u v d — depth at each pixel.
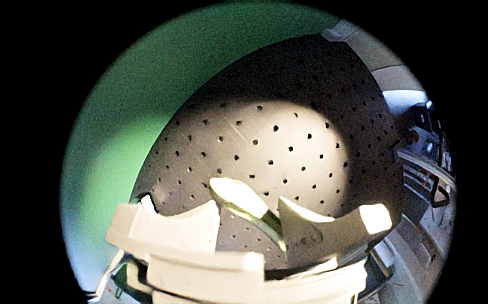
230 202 0.122
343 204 0.317
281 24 0.061
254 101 0.211
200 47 0.075
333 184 0.287
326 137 0.238
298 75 0.176
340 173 0.273
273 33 0.091
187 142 0.247
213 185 0.114
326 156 0.257
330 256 0.057
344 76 0.156
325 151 0.252
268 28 0.073
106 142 0.081
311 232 0.069
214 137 0.245
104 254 0.238
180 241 0.057
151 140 0.219
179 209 0.327
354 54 0.100
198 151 0.257
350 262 0.430
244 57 0.156
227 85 0.192
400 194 0.290
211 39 0.067
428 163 0.087
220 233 0.360
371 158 0.247
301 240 0.081
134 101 0.082
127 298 0.922
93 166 0.072
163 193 0.305
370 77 0.131
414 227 0.671
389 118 0.180
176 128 0.230
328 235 0.055
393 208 0.320
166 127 0.225
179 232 0.057
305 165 0.269
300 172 0.277
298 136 0.242
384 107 0.168
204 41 0.065
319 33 0.084
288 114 0.221
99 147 0.069
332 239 0.051
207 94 0.199
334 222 0.050
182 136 0.239
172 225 0.052
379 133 0.211
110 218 0.224
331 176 0.280
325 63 0.147
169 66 0.077
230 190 0.119
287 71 0.173
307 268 0.068
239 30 0.066
